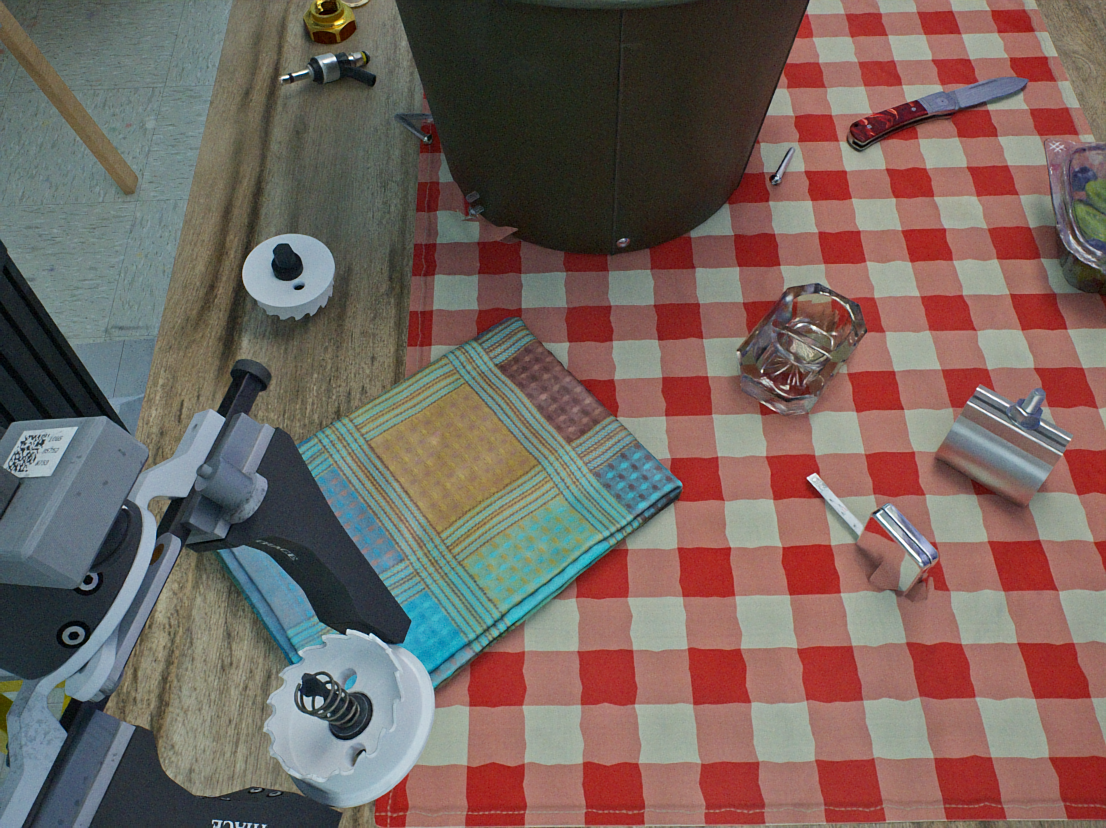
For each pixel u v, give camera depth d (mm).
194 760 530
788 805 513
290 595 558
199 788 523
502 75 565
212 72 2052
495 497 591
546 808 514
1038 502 600
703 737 531
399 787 521
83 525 225
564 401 625
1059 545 585
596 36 523
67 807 278
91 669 276
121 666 280
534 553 572
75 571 223
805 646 556
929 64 802
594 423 614
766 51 582
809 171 743
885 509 554
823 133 764
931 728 532
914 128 765
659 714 538
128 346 1105
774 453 620
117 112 1994
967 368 650
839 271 694
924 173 740
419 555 577
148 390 652
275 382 654
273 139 771
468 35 551
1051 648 553
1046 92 783
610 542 574
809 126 768
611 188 634
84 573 225
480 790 519
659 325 672
